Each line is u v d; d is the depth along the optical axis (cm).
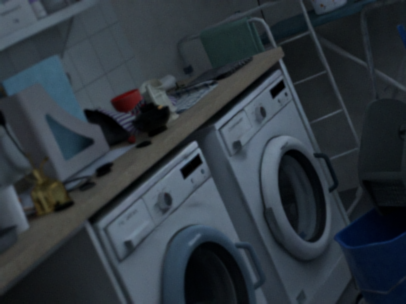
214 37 414.4
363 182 330.1
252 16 495.1
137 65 416.0
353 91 490.8
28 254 247.6
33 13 341.5
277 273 350.6
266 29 395.8
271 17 491.9
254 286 325.4
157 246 294.9
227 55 414.7
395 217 342.7
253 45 402.8
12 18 332.6
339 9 438.7
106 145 321.8
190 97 356.1
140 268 285.7
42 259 254.1
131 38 418.8
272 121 374.6
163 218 300.2
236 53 410.5
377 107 334.8
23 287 285.5
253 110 363.5
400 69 454.1
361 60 483.8
